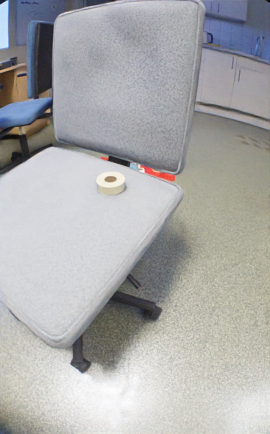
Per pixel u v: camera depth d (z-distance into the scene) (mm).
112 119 507
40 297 301
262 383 520
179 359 627
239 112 2372
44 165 561
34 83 861
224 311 751
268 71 1821
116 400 519
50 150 649
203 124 2165
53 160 579
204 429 427
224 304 773
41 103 1129
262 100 2100
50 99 1201
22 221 416
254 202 1230
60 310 293
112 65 432
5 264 329
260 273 869
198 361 617
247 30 1881
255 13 1630
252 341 650
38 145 1729
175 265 909
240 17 1606
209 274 875
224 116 2479
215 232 1047
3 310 712
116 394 535
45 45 778
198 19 287
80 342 587
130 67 416
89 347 652
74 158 585
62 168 548
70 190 489
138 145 518
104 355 634
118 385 559
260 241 1005
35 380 537
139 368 605
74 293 312
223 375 570
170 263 916
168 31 325
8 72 1349
